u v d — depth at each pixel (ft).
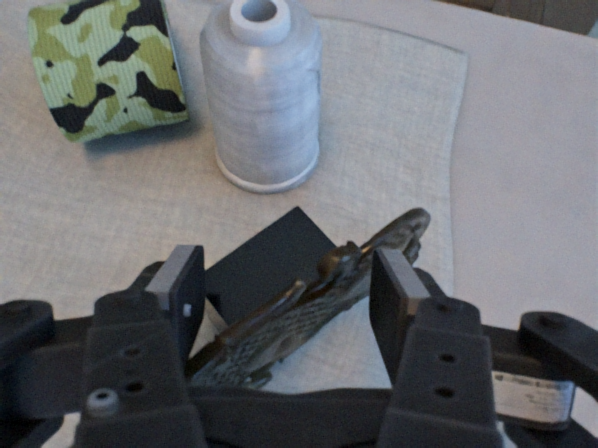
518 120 0.799
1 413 0.300
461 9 0.919
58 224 0.696
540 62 0.860
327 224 0.702
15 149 0.754
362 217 0.708
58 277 0.659
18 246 0.679
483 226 0.708
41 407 0.302
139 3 0.635
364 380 0.603
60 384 0.303
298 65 0.540
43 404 0.302
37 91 0.807
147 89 0.645
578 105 0.816
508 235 0.702
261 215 0.708
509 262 0.683
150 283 0.362
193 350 0.618
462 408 0.196
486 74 0.844
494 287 0.666
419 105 0.802
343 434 0.209
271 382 0.602
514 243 0.697
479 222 0.711
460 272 0.675
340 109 0.799
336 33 0.876
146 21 0.626
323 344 0.624
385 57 0.848
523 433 0.312
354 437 0.208
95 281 0.658
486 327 0.340
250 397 0.238
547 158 0.765
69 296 0.647
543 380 0.300
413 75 0.830
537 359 0.300
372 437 0.208
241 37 0.535
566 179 0.748
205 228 0.697
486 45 0.876
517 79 0.840
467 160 0.761
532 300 0.658
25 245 0.680
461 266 0.679
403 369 0.223
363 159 0.754
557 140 0.782
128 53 0.622
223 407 0.225
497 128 0.791
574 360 0.271
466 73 0.844
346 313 0.643
